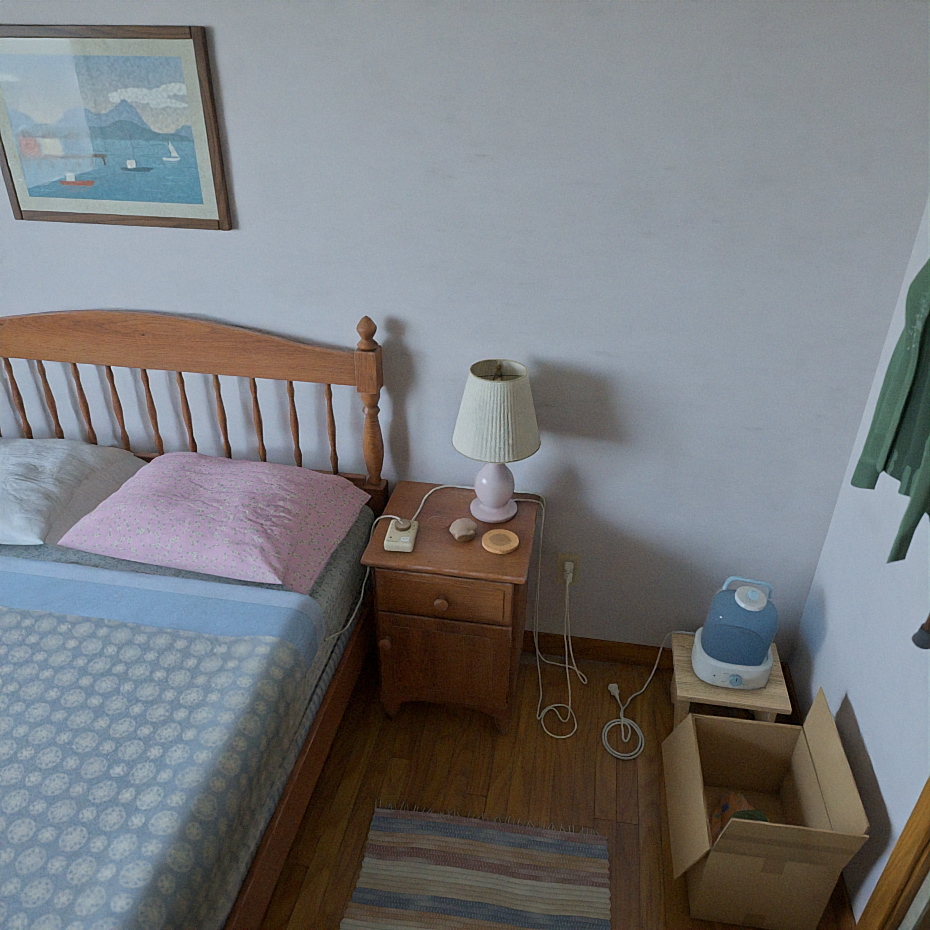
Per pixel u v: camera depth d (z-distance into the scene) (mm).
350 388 2148
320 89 1770
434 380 2091
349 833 1941
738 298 1843
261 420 2189
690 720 1934
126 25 1754
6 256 2127
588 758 2148
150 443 2365
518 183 1799
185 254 2032
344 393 2159
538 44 1649
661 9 1579
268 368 2089
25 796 1290
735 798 1988
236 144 1865
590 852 1896
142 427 2340
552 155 1755
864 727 1737
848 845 1515
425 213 1871
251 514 1882
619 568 2296
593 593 2359
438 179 1825
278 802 1633
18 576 1805
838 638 1954
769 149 1673
